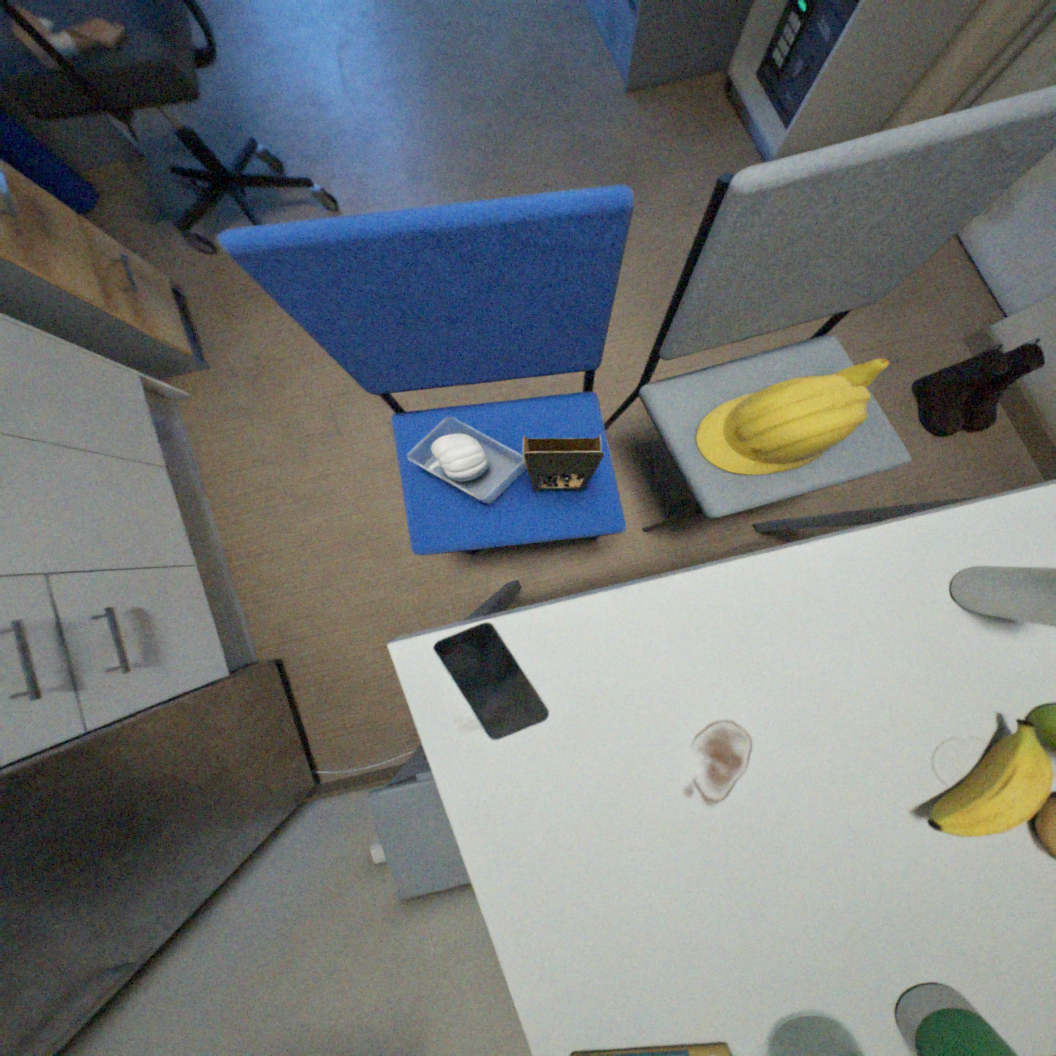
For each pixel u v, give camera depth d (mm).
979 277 1169
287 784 914
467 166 1238
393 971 496
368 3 1315
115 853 587
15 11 633
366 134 1257
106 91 767
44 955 489
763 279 434
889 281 514
